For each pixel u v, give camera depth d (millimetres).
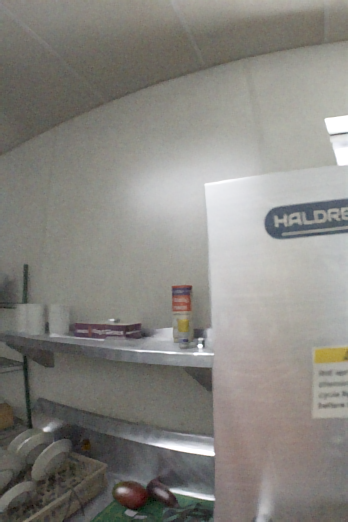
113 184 1303
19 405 1359
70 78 1212
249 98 1096
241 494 259
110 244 1250
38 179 1562
